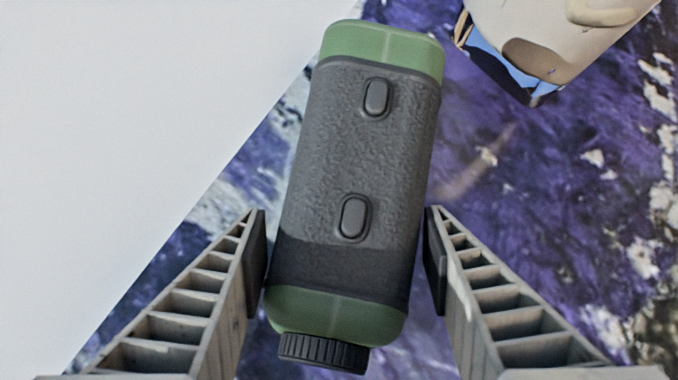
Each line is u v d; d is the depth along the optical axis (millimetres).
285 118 242
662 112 258
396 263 158
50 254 220
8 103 235
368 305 154
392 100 171
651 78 263
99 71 243
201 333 118
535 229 238
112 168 231
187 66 246
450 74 255
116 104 239
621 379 92
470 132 247
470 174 242
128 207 227
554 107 254
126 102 240
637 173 248
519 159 246
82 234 223
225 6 256
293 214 161
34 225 222
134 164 232
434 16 262
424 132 171
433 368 219
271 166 236
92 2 251
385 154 166
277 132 240
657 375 93
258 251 161
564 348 111
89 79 241
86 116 237
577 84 258
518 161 245
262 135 240
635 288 234
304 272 154
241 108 243
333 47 177
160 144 236
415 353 220
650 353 227
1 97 236
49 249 220
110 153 233
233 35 252
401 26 259
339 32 178
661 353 227
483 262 146
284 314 154
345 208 158
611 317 230
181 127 238
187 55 248
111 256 222
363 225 158
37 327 212
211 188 231
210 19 254
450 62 256
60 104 237
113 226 225
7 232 221
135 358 111
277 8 258
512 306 130
